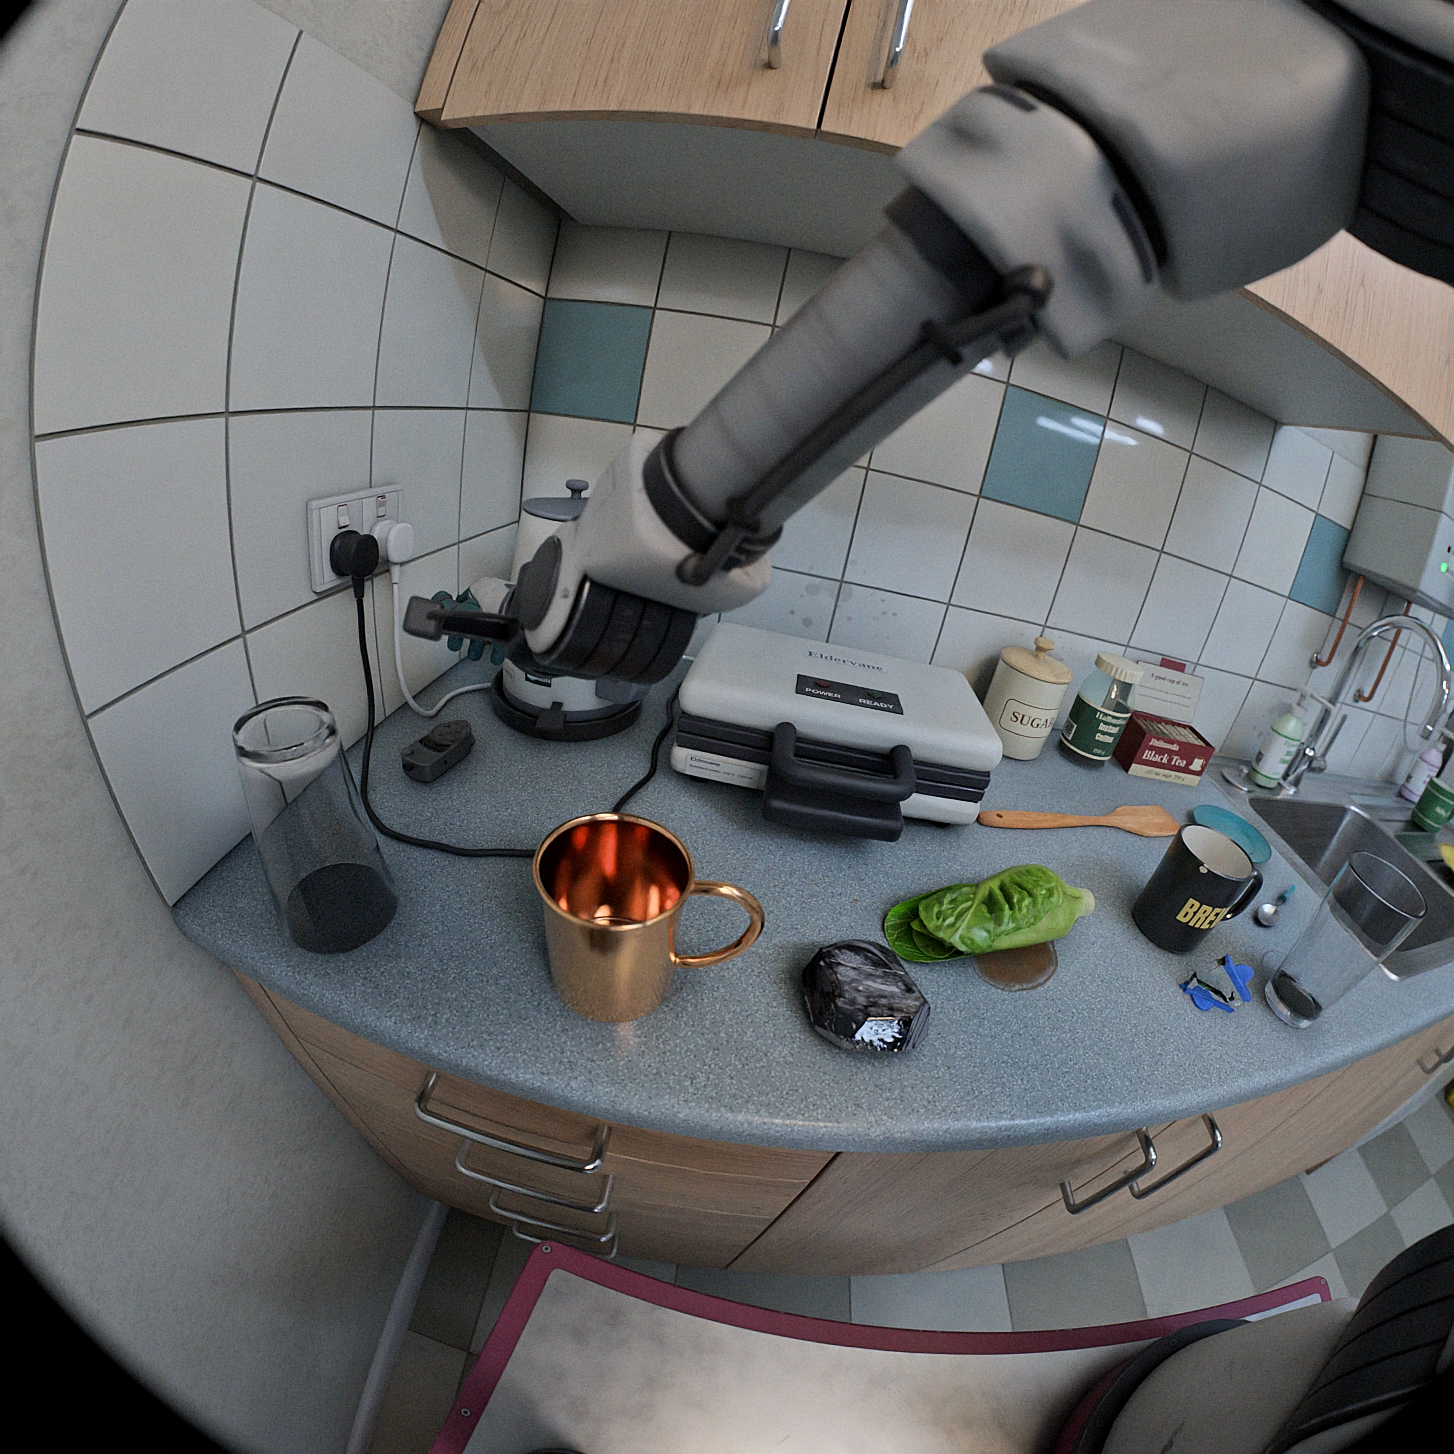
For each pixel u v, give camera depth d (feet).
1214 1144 0.889
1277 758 2.289
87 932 0.476
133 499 0.579
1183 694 2.406
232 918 0.770
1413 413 1.050
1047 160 0.301
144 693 0.661
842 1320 1.698
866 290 0.452
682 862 0.968
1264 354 1.384
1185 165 0.253
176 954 0.706
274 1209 0.746
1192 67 0.211
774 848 1.489
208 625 0.820
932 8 0.790
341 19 0.529
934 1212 1.178
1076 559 2.321
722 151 1.162
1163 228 0.328
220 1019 0.801
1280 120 0.193
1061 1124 0.800
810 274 1.941
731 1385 0.379
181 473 0.679
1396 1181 1.635
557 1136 0.979
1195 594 2.351
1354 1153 2.102
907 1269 1.681
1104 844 1.741
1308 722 2.602
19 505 0.351
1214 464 2.119
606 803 1.512
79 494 0.460
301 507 1.049
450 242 1.277
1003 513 2.264
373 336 1.123
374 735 1.490
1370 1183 1.756
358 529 1.257
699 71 0.880
